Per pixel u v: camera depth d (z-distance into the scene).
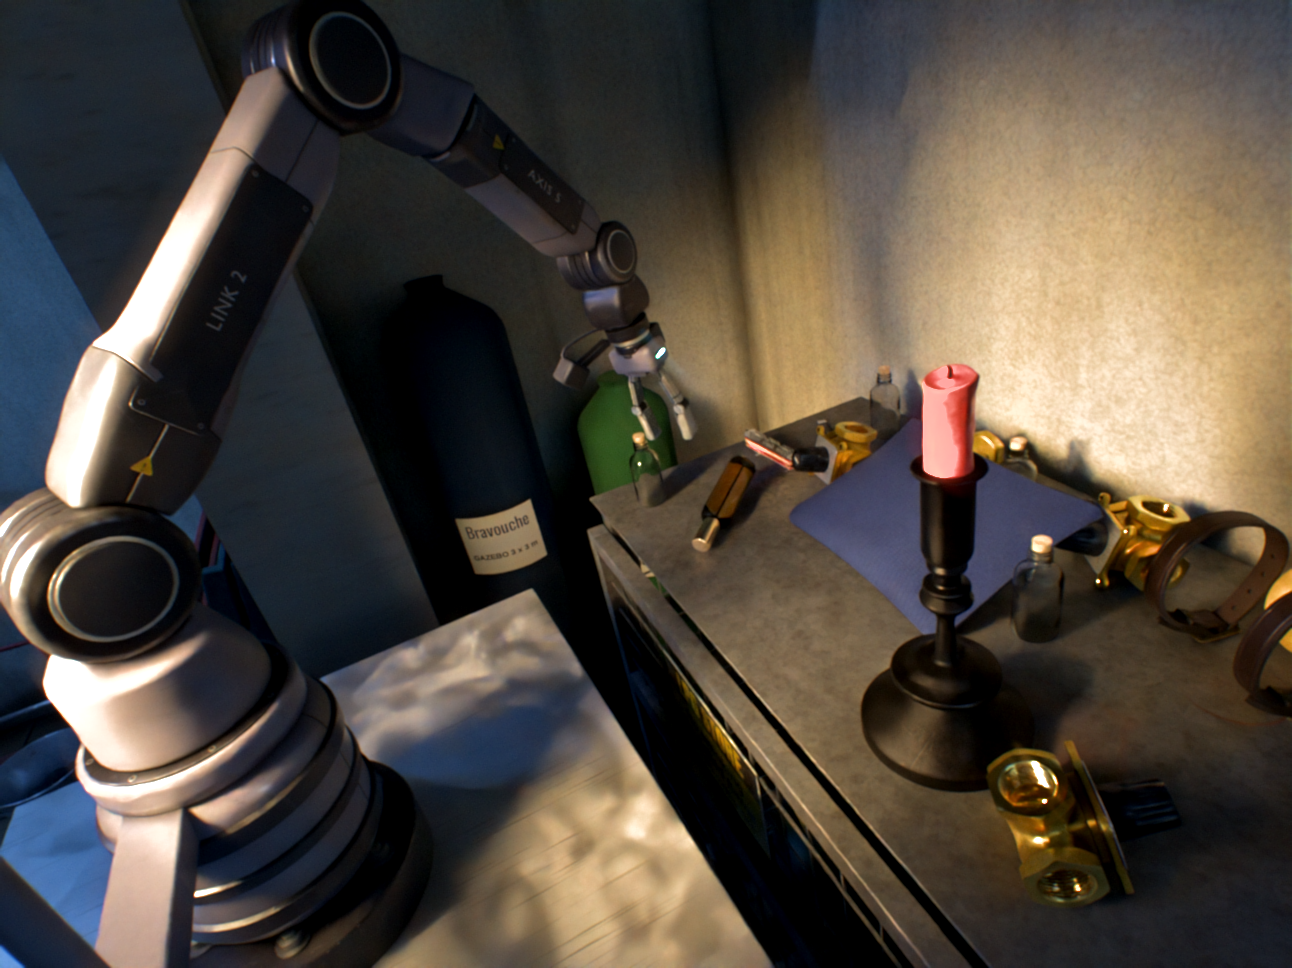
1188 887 0.469
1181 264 0.674
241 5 0.981
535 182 0.621
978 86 0.800
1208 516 0.584
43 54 0.759
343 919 0.553
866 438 0.924
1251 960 0.429
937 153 0.884
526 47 1.130
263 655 0.529
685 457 1.538
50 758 1.976
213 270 0.452
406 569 1.142
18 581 0.402
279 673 0.536
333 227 1.124
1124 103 0.670
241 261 0.463
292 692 0.527
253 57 0.483
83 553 0.418
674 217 1.326
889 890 0.542
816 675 0.683
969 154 0.842
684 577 0.851
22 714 2.276
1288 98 0.560
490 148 0.583
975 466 0.482
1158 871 0.480
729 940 0.532
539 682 0.802
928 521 0.502
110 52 0.779
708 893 0.565
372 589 1.133
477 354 1.085
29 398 2.073
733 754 0.789
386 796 0.647
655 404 1.296
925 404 0.465
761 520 0.922
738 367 1.502
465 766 0.720
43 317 2.014
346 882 0.562
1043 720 0.595
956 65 0.816
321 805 0.534
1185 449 0.733
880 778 0.578
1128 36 0.647
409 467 1.317
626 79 1.204
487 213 1.202
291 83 0.466
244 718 0.502
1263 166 0.590
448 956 0.561
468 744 0.744
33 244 1.945
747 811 0.821
